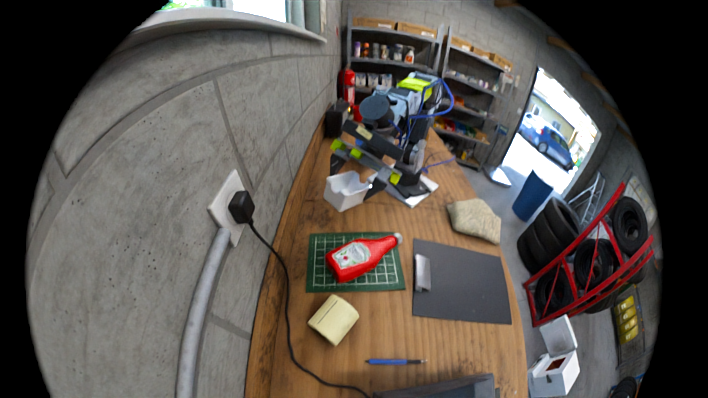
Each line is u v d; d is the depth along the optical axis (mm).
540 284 1251
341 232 557
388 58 1349
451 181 704
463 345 402
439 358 391
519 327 410
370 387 367
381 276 487
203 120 147
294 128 480
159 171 112
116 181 66
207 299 187
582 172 1593
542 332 1071
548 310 1110
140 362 95
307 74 474
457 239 552
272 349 390
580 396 708
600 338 961
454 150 2240
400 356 398
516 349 381
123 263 88
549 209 1097
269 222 413
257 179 324
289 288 475
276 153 395
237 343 286
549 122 4201
